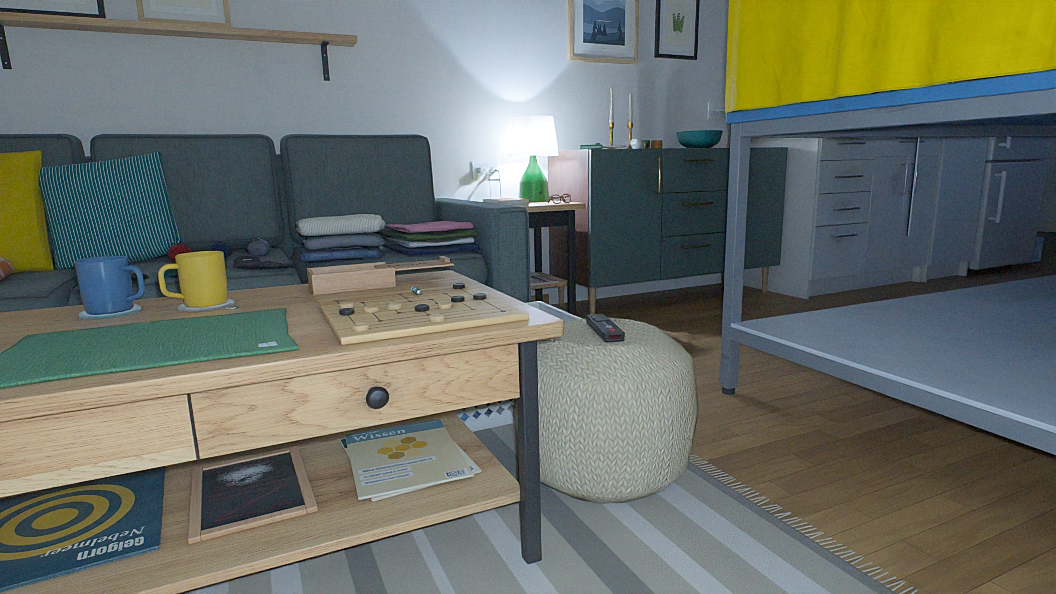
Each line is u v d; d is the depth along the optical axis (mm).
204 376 778
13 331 1008
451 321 957
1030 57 1049
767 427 1657
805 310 2948
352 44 2516
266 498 1080
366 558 1126
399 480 1124
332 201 2299
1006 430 1162
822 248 3139
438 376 962
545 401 1231
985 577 1046
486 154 2904
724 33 3360
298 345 887
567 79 3012
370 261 1902
